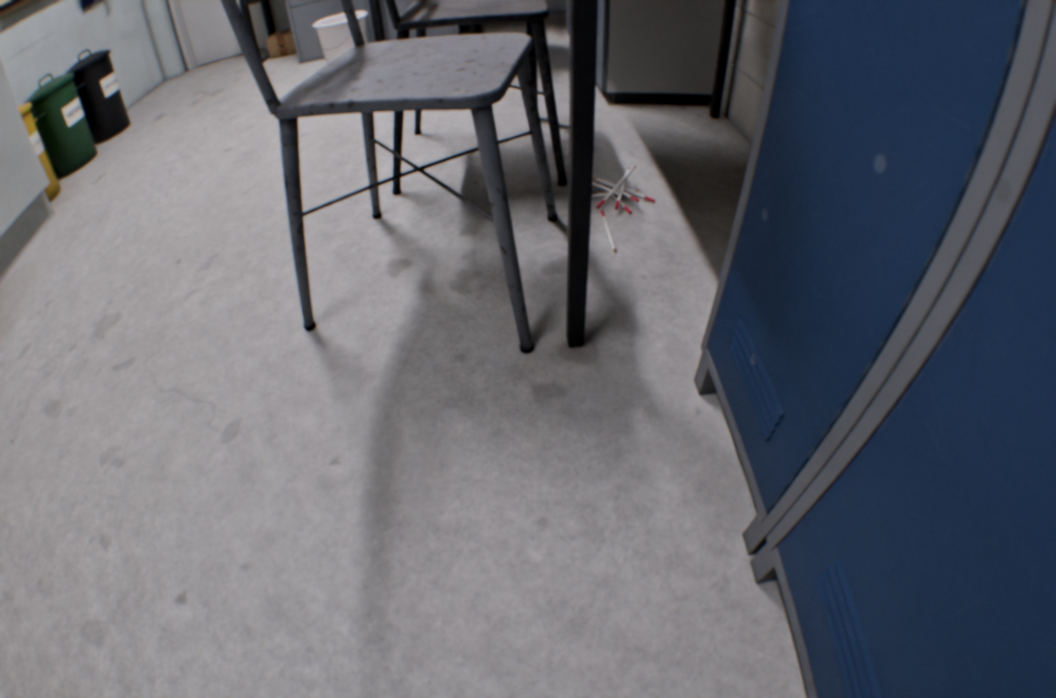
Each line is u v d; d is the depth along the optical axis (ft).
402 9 7.426
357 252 3.763
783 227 1.653
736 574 2.080
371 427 2.681
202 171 5.129
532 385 2.852
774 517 1.848
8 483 2.303
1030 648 0.583
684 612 1.984
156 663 1.737
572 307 2.785
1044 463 0.638
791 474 1.712
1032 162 0.610
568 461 2.520
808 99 1.356
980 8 0.611
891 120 1.005
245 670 1.785
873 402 1.224
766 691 1.714
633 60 5.229
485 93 2.050
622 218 3.953
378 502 2.380
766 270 1.822
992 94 0.665
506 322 3.192
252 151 5.340
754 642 1.864
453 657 1.887
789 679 1.734
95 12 6.257
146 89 8.601
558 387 2.837
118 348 3.163
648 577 2.103
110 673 1.648
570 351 3.015
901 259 1.063
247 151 5.360
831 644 1.371
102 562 2.049
